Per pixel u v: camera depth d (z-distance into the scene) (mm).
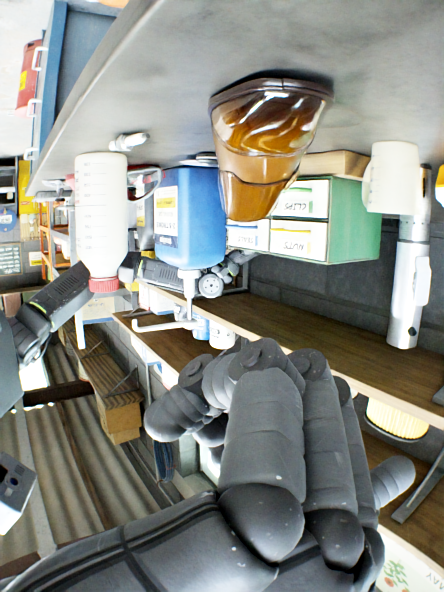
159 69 198
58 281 765
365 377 568
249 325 848
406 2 103
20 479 527
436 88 187
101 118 310
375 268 778
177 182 706
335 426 60
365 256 570
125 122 334
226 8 124
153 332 1575
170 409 72
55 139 388
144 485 2824
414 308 553
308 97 206
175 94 253
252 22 137
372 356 654
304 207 533
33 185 978
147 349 1418
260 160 287
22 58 1515
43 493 2529
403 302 560
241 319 894
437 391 498
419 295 528
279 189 333
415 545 453
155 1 117
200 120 339
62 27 853
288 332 799
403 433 503
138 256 882
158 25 138
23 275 5507
